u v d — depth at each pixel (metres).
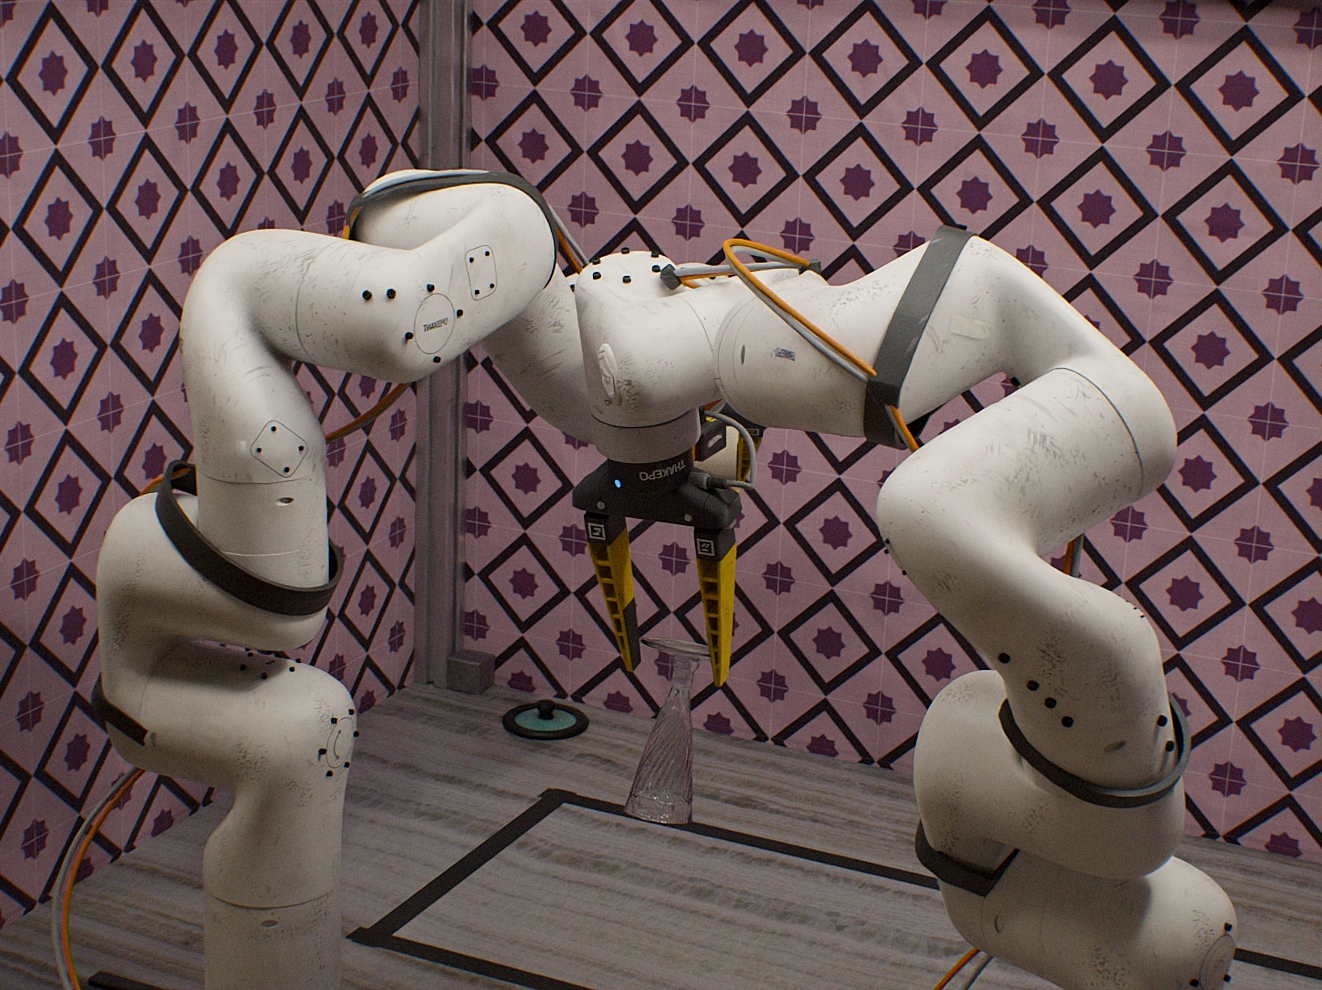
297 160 2.246
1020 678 1.263
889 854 2.234
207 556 1.574
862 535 2.375
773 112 2.306
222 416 1.544
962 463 1.254
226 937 1.657
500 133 2.439
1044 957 1.405
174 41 2.051
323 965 1.678
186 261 2.115
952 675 2.371
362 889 2.123
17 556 1.970
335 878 1.674
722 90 2.323
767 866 2.199
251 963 1.655
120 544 1.609
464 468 2.550
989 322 1.332
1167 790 1.302
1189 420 2.205
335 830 1.661
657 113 2.359
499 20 2.408
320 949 1.672
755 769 2.413
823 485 2.380
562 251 2.442
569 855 2.206
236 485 1.554
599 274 1.619
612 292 1.605
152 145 2.046
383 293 1.519
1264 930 2.117
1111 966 1.370
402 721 2.498
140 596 1.607
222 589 1.579
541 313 1.755
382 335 1.521
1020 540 1.246
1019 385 1.365
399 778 2.358
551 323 1.761
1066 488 1.261
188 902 2.087
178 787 2.232
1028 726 1.295
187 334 1.560
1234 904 2.163
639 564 2.493
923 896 2.153
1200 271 2.167
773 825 2.286
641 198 2.389
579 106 2.393
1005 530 1.241
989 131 2.219
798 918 2.102
